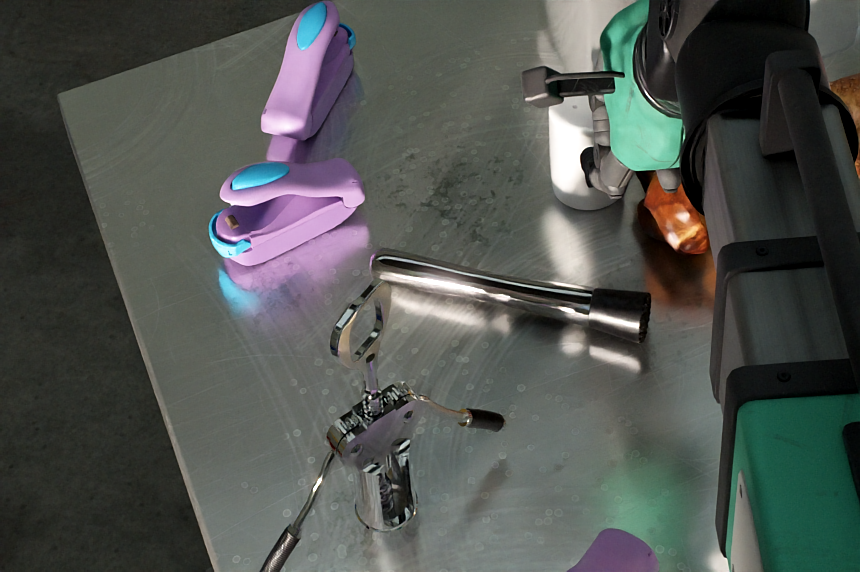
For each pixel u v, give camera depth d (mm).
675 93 862
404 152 1208
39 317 2263
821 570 545
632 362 1052
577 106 1116
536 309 1070
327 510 995
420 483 1002
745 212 683
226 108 1261
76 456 2090
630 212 1144
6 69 2645
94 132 1255
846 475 570
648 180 1125
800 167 641
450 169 1191
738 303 641
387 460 938
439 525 980
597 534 965
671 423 1016
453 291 1089
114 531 2005
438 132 1219
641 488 985
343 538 980
